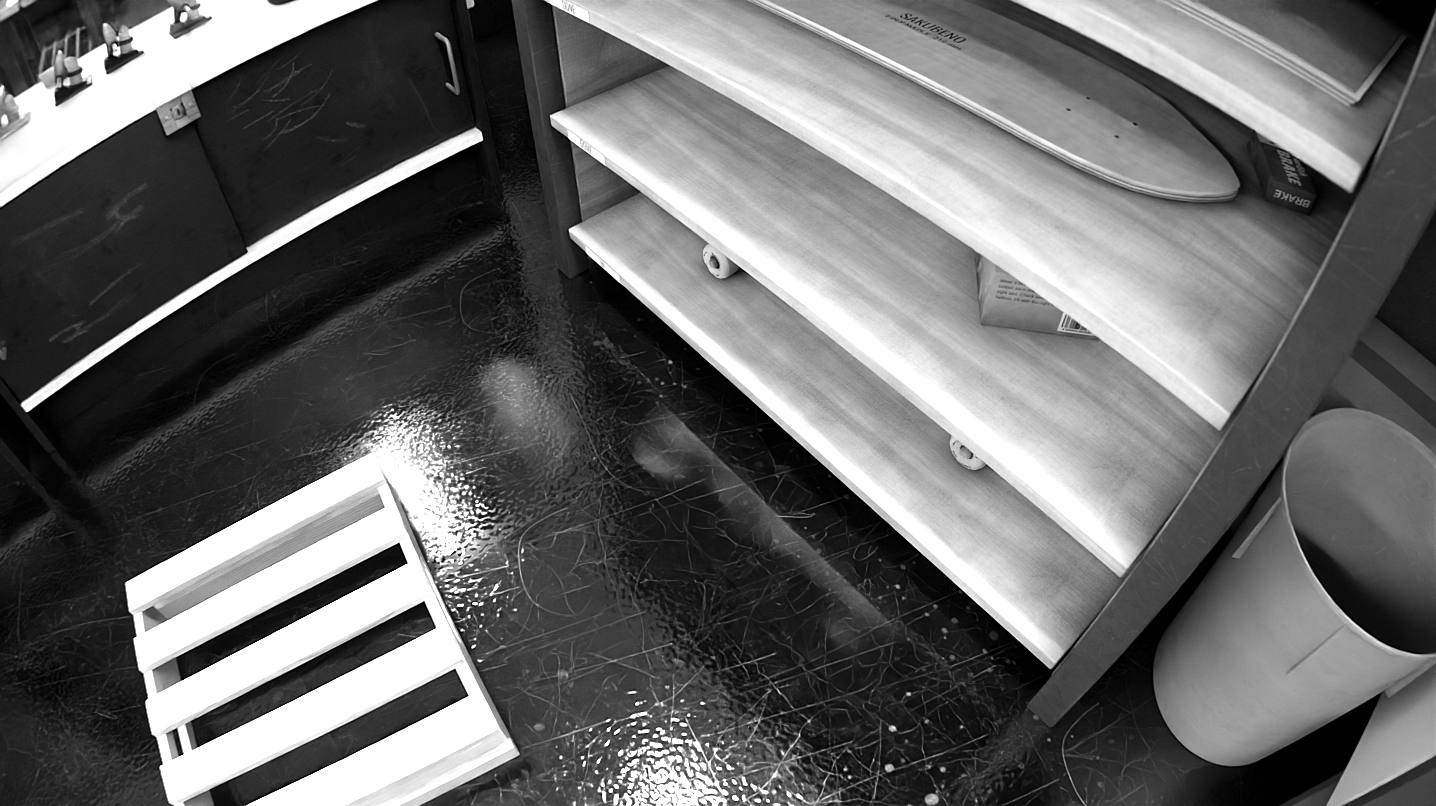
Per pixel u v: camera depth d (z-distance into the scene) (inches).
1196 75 15.14
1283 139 14.16
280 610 36.40
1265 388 17.18
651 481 41.70
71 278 38.14
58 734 30.41
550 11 38.44
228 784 30.30
